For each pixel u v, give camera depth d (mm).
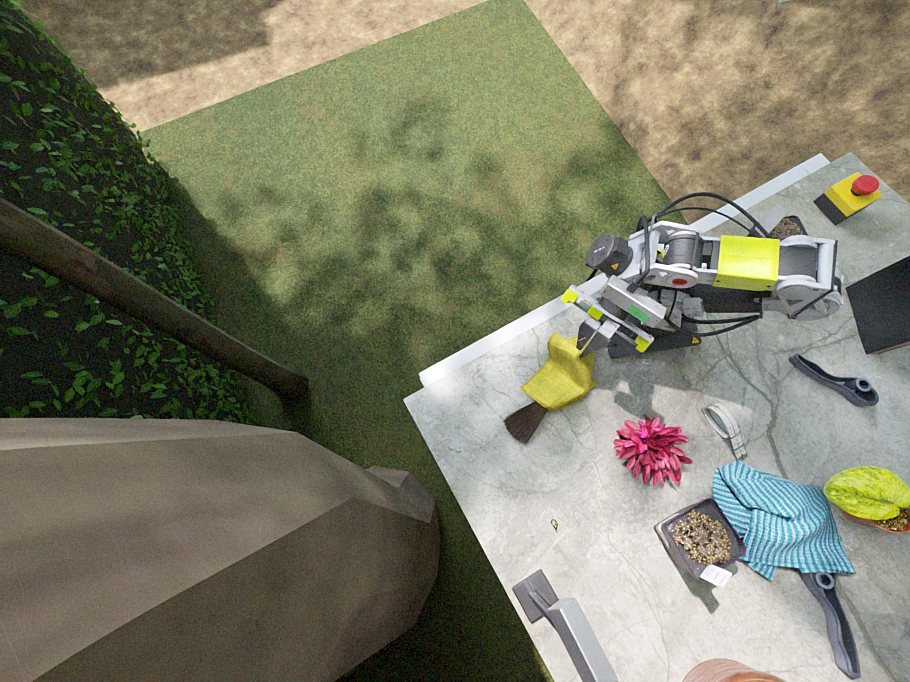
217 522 352
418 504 1364
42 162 1097
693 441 927
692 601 845
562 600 570
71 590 224
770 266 705
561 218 2024
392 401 1786
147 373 1112
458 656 1546
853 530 883
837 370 971
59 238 747
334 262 1957
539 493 897
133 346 1108
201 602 287
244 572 341
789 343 987
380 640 854
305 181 2066
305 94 2202
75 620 216
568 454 918
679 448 923
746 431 934
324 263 1955
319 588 471
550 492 898
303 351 1844
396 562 820
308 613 435
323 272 1943
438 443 922
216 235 1988
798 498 854
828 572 829
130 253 1329
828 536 859
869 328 970
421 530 1129
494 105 2192
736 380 964
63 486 266
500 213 2030
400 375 1817
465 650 1551
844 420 941
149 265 1427
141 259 1333
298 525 449
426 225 2010
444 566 1623
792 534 831
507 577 855
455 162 2100
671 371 968
